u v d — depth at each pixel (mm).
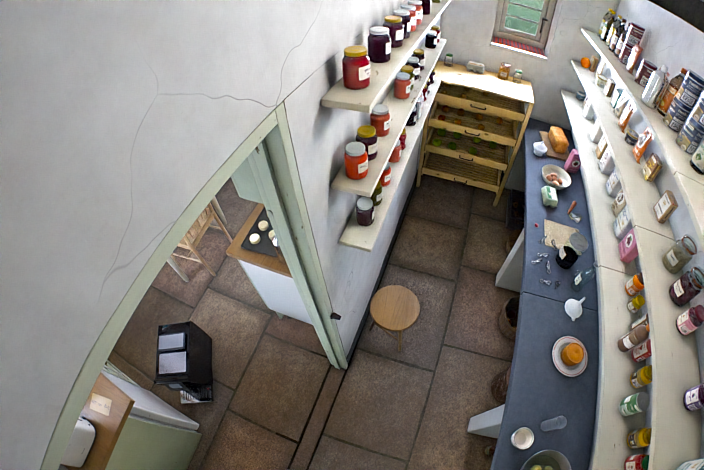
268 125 587
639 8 1243
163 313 2418
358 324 2199
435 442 1879
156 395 1987
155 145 347
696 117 745
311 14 588
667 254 877
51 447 212
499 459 1115
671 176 1044
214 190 490
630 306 1095
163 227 397
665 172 1093
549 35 2135
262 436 1888
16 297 188
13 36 119
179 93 359
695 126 761
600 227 1387
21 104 157
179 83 352
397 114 1242
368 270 2025
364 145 948
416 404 2046
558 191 2071
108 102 258
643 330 890
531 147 2371
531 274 1670
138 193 340
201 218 2459
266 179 755
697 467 402
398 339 2143
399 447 1866
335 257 1270
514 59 2298
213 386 2080
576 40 1936
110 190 296
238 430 1899
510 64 2275
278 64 548
